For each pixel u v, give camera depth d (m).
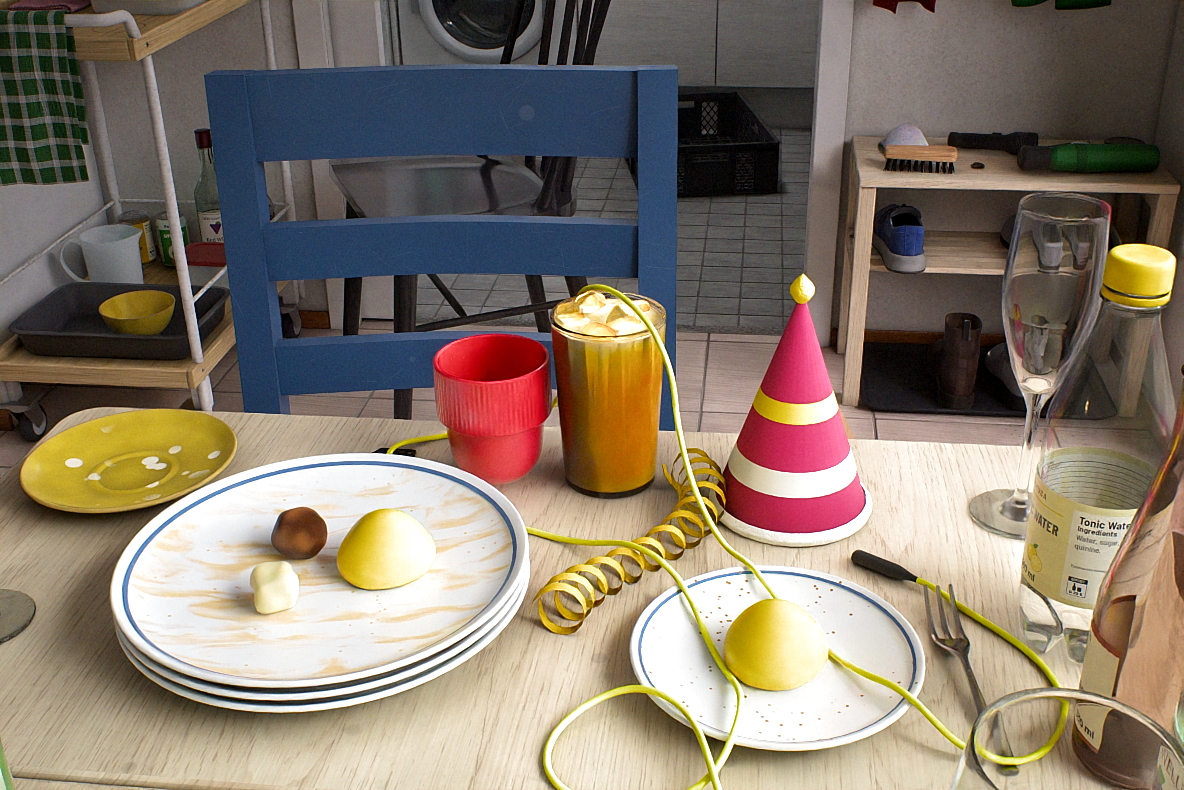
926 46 2.558
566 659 0.744
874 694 0.698
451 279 3.246
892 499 0.892
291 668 0.697
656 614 0.756
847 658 0.729
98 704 0.715
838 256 2.775
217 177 1.152
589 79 1.126
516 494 0.905
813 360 0.826
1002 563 0.822
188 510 0.825
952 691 0.714
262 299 1.192
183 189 2.883
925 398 2.627
